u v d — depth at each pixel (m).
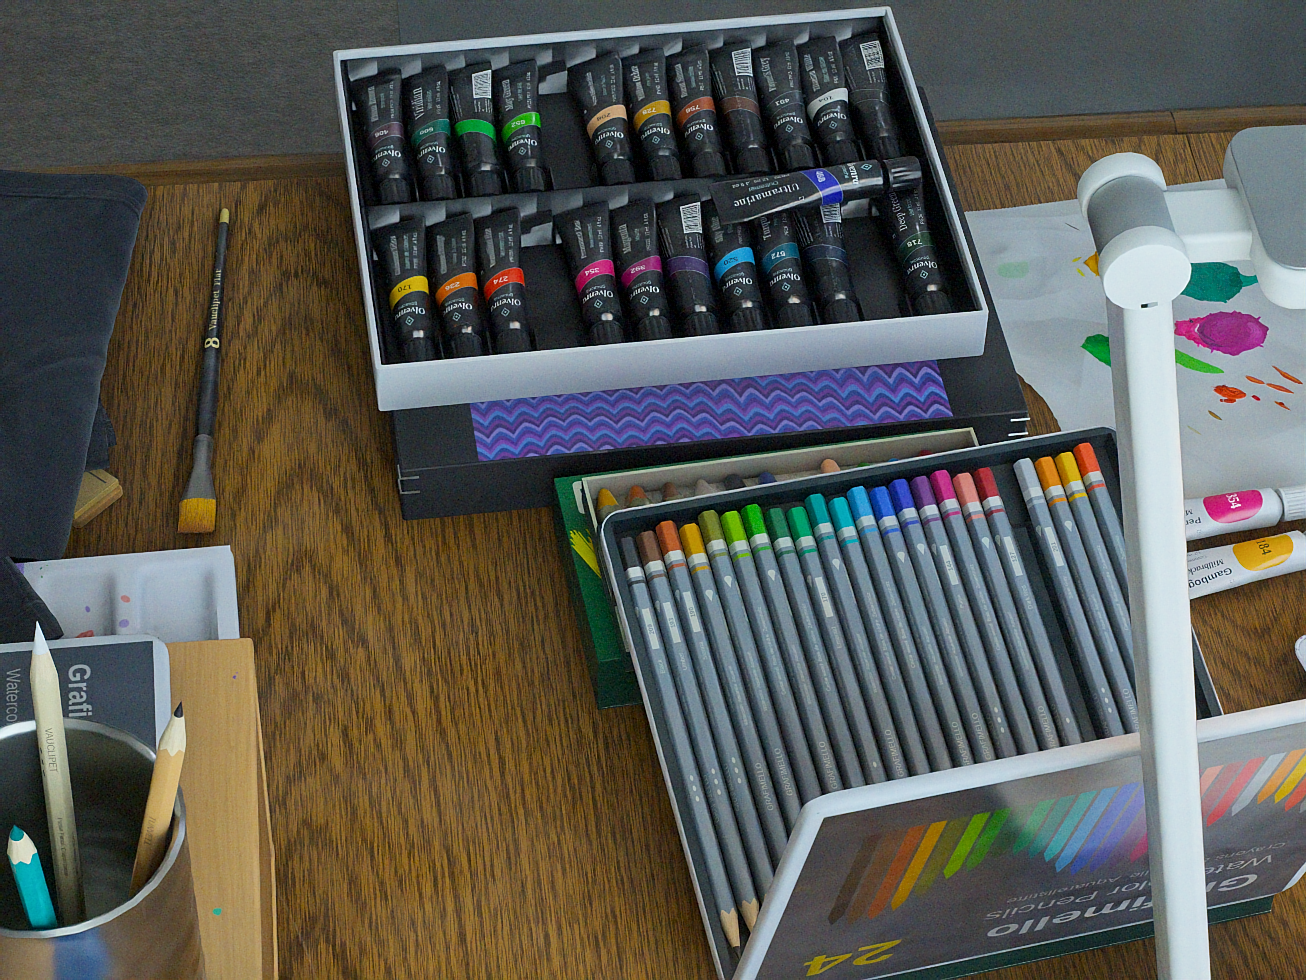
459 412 1.304
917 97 1.405
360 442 1.331
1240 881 1.129
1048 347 1.374
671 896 1.180
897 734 1.183
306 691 1.241
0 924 0.979
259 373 1.357
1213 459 1.331
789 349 1.313
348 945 1.162
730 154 1.407
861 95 1.416
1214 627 1.272
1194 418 1.347
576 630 1.265
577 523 1.265
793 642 1.192
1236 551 1.283
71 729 0.931
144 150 2.611
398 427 1.297
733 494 1.220
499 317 1.316
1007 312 1.388
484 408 1.305
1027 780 0.970
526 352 1.295
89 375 1.313
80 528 1.296
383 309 1.338
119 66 2.681
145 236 1.412
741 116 1.400
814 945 1.074
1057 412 1.348
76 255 1.373
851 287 1.333
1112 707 1.190
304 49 2.700
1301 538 1.283
